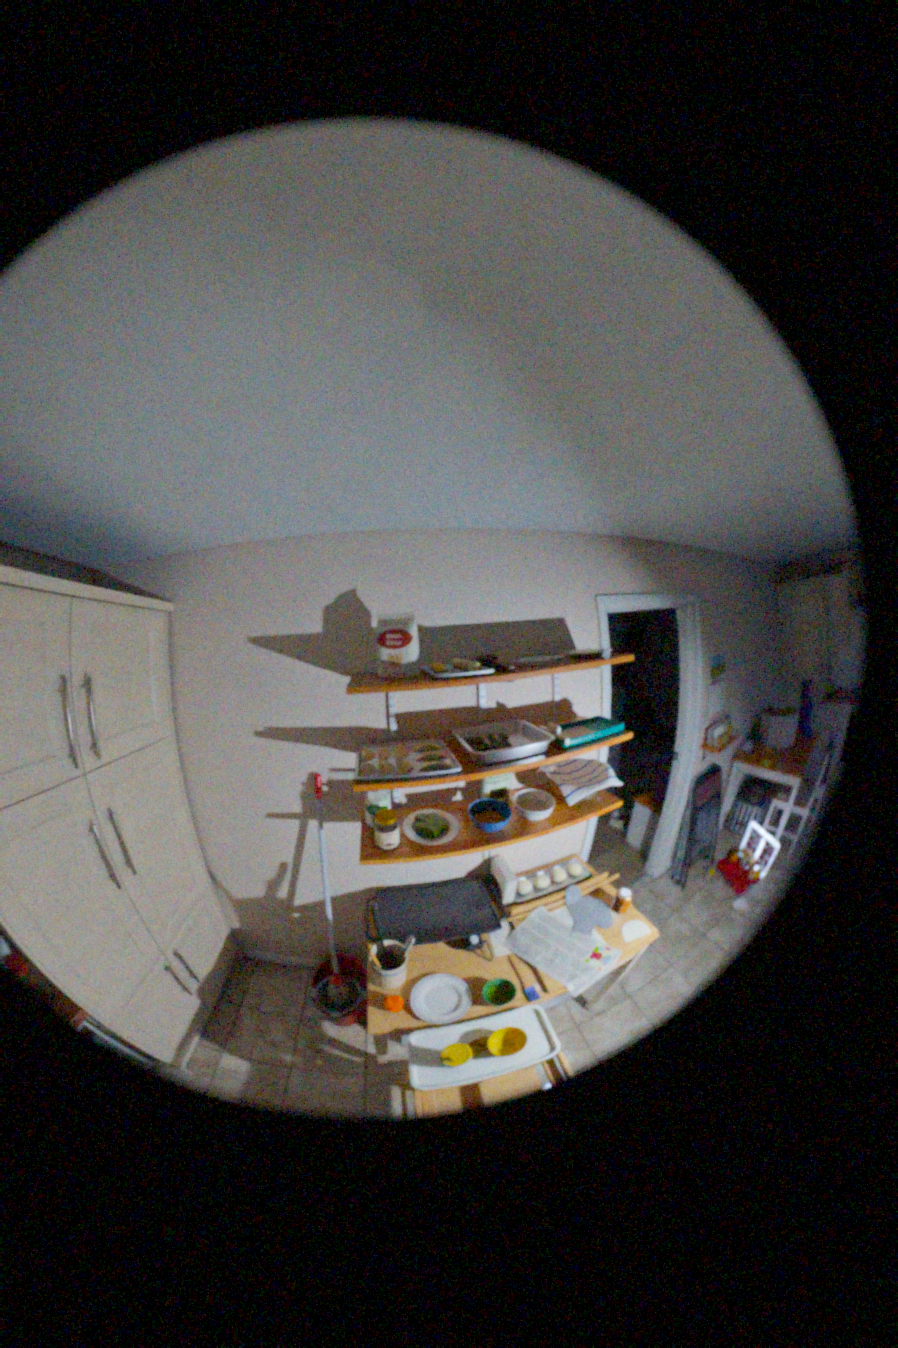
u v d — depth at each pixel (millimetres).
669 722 2756
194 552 1005
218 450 471
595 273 102
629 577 966
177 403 324
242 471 560
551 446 480
